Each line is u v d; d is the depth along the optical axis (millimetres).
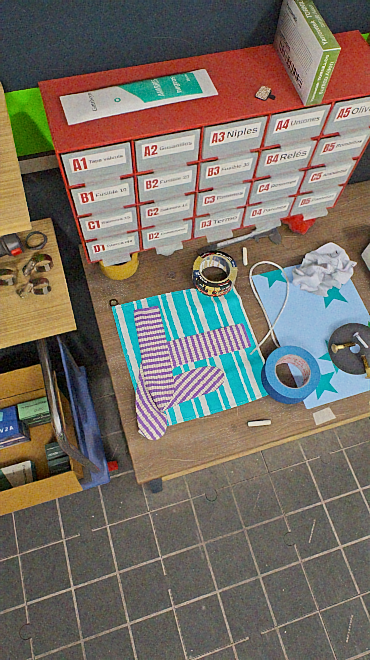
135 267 1107
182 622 1565
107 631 1546
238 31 762
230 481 1766
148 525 1688
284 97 744
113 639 1536
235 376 1019
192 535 1680
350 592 1625
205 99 734
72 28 678
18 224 593
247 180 872
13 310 912
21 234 989
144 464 933
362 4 786
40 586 1592
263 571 1641
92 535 1666
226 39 768
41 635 1532
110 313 1073
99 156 706
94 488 1734
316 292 1118
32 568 1614
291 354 993
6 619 1547
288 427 978
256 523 1707
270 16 755
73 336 1628
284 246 1174
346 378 1029
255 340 1059
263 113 730
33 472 1560
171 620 1566
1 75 710
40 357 1063
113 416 1852
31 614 1556
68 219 1057
